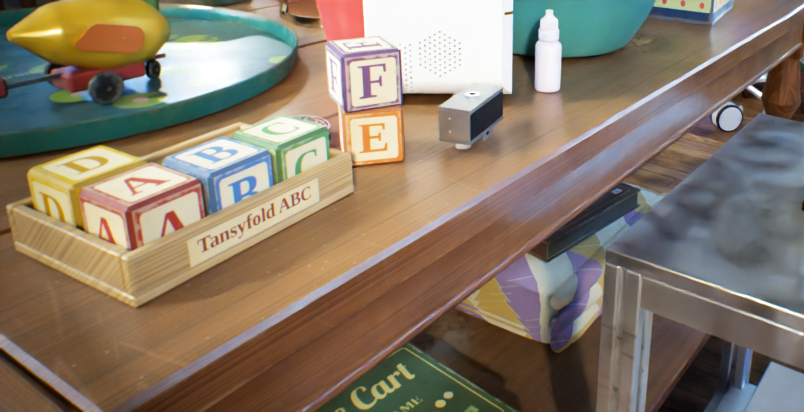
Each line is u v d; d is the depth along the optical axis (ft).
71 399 1.010
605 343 2.463
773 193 2.782
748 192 2.782
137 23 2.076
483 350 3.951
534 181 1.796
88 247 1.210
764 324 2.132
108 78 2.012
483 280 2.008
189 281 1.270
